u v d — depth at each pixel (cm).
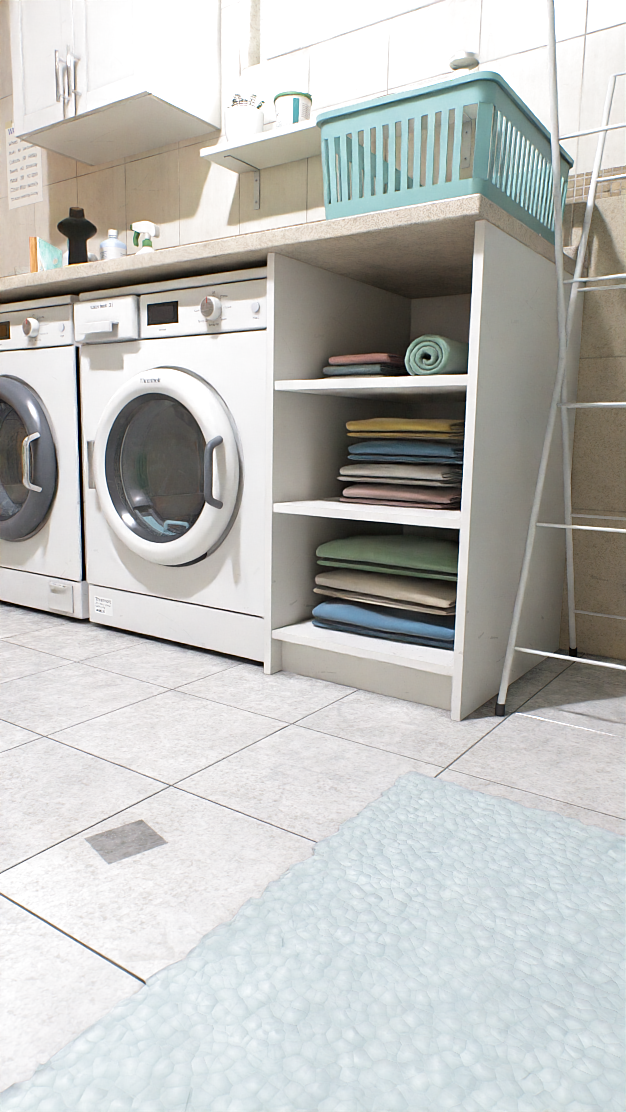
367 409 183.0
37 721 133.3
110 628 197.2
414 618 151.1
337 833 96.6
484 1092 58.8
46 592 207.3
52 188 272.4
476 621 138.3
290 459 159.3
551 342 156.8
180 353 168.0
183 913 80.7
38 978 70.7
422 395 162.9
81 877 86.9
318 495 169.4
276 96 197.7
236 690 151.2
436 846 93.9
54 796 106.0
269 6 219.2
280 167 215.4
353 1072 60.5
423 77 188.0
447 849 93.5
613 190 166.2
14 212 286.4
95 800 105.1
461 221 124.5
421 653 144.9
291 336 155.1
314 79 205.7
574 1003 68.4
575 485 178.5
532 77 173.2
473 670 139.7
